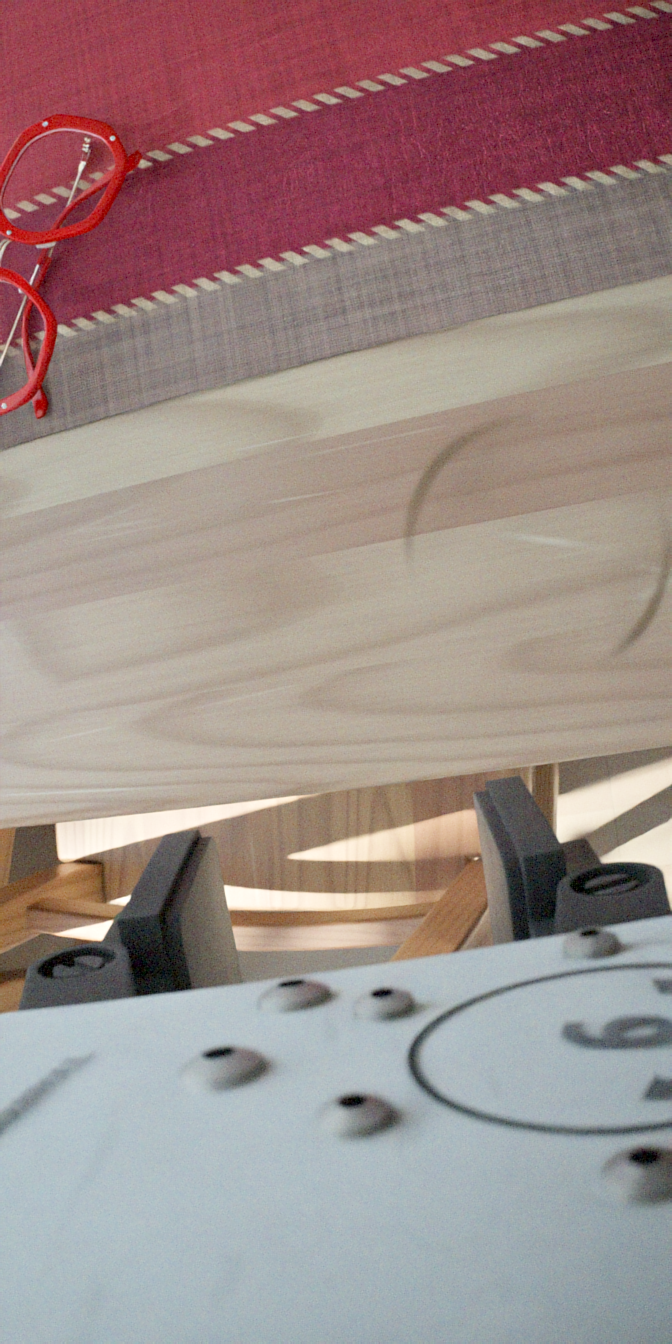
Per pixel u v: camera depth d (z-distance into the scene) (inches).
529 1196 2.01
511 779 6.24
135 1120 2.77
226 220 18.64
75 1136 2.75
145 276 19.34
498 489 16.39
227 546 18.46
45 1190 2.48
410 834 28.30
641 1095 2.29
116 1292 2.00
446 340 16.82
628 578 15.42
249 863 30.35
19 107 20.85
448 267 16.75
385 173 17.30
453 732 16.59
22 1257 2.20
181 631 18.79
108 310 19.65
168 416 19.07
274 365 18.08
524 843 5.11
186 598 18.77
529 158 16.14
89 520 19.71
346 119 17.64
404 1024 3.05
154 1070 3.10
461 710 16.54
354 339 17.47
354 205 17.54
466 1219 1.98
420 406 17.00
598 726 15.55
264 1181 2.31
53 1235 2.27
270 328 18.15
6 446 20.52
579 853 5.68
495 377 16.44
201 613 18.63
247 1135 2.55
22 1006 4.78
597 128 15.61
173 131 19.20
